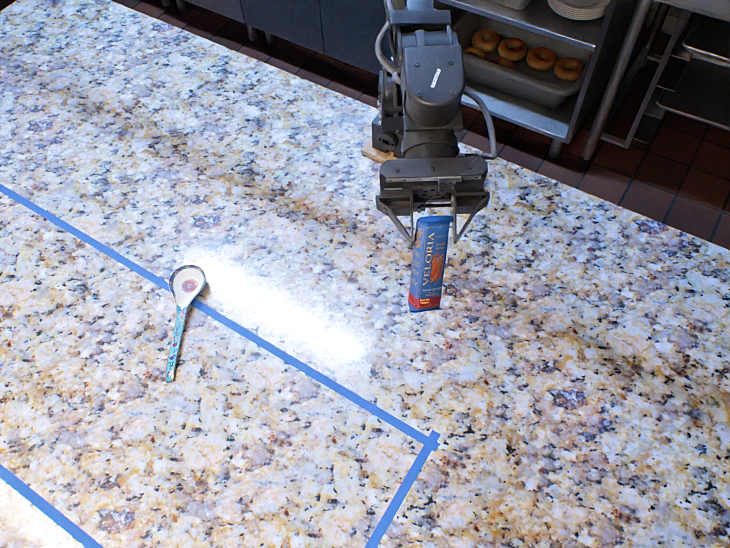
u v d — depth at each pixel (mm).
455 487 894
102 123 1327
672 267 1081
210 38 2721
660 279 1068
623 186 2189
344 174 1224
